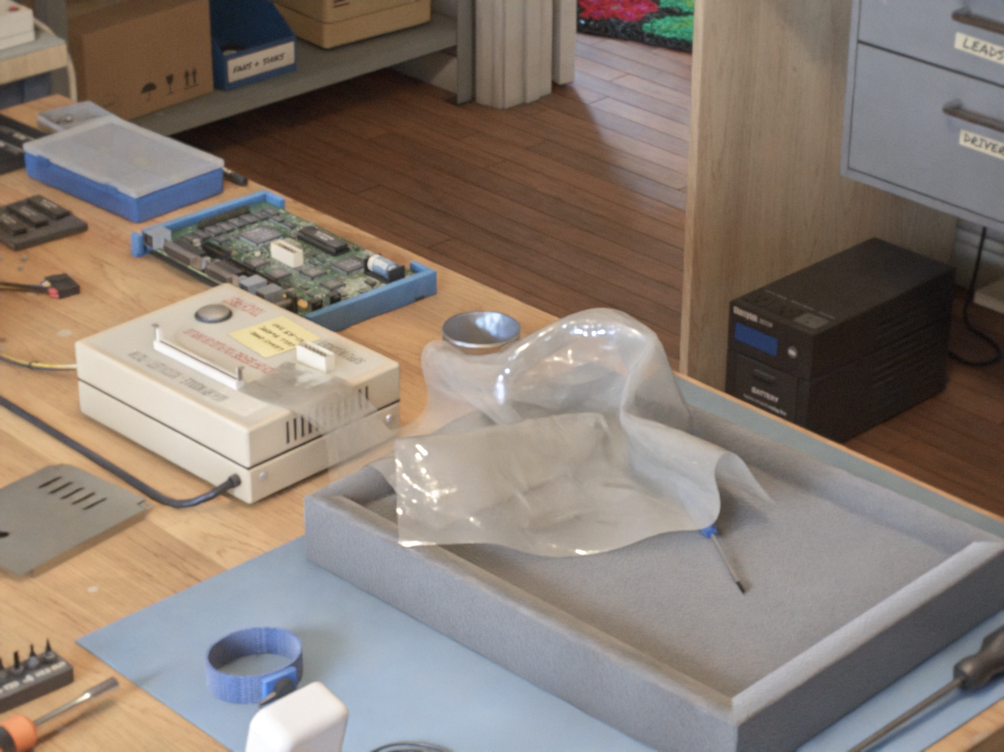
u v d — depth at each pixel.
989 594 1.605
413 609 1.609
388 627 1.604
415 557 1.589
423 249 3.993
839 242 3.621
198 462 1.766
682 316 3.434
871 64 3.045
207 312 1.867
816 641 1.533
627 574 1.603
